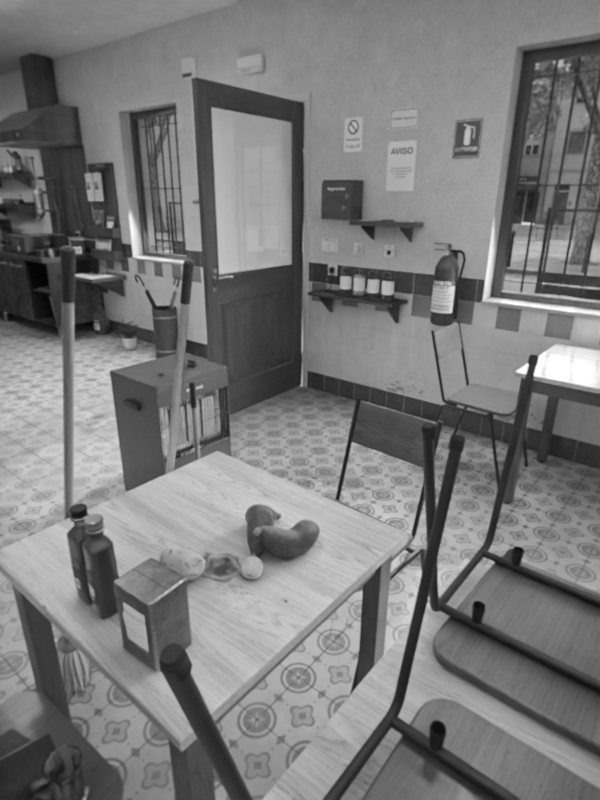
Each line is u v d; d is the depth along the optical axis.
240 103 3.320
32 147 5.916
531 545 2.464
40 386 4.471
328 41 3.538
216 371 2.535
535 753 0.761
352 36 3.422
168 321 5.122
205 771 0.907
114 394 2.528
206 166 3.219
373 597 1.333
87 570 0.995
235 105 3.292
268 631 0.998
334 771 0.754
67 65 5.446
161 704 0.852
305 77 3.722
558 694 0.853
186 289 1.297
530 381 1.139
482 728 0.797
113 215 5.612
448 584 1.125
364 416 1.912
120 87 5.011
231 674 0.907
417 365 3.774
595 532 2.565
